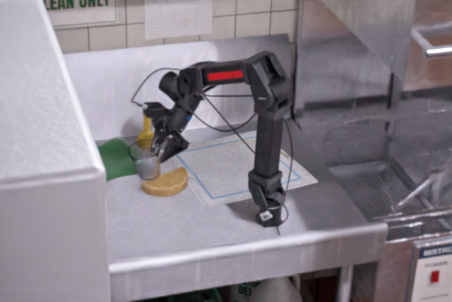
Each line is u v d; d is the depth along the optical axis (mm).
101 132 2843
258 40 2901
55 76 551
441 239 2529
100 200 476
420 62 2225
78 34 2737
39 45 586
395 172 2994
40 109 516
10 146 482
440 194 2855
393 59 2279
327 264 2407
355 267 2662
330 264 2410
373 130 3119
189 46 2845
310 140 3066
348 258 2417
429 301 2613
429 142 3119
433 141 3126
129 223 2478
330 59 2942
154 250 2382
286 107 2339
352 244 2398
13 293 488
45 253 482
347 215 2540
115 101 2817
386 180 2951
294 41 2953
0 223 466
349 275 2506
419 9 2153
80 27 2729
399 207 2690
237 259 2315
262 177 2417
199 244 2409
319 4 2837
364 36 2420
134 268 2237
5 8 633
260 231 2465
